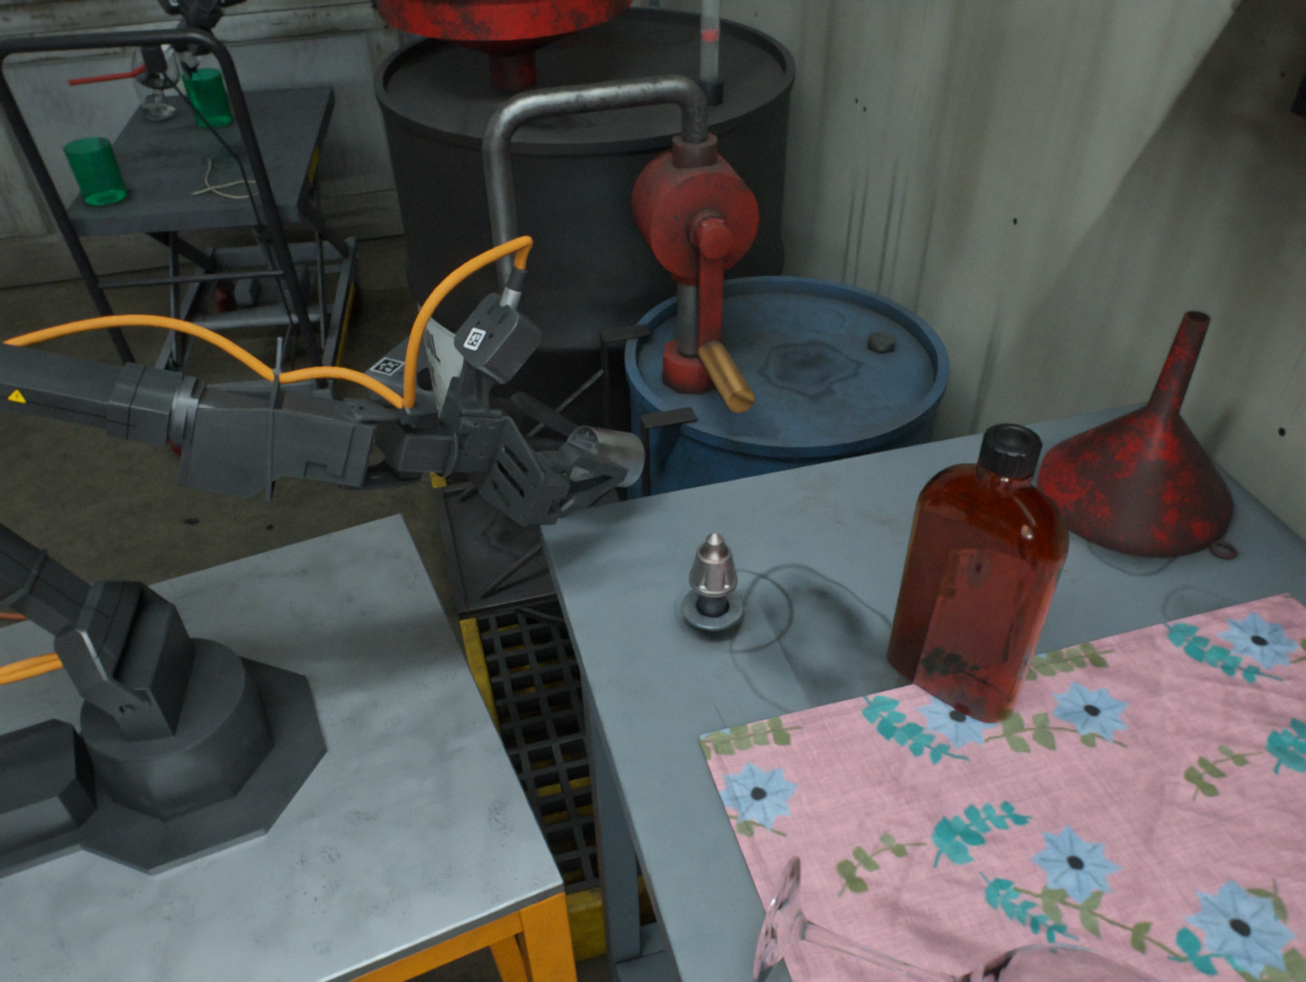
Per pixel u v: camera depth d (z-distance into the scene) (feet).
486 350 2.253
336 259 9.448
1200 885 1.997
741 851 2.079
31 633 3.248
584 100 3.079
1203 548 2.709
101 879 2.602
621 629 2.543
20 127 5.998
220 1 6.663
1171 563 2.679
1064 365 3.621
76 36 5.699
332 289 9.978
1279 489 2.807
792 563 2.708
